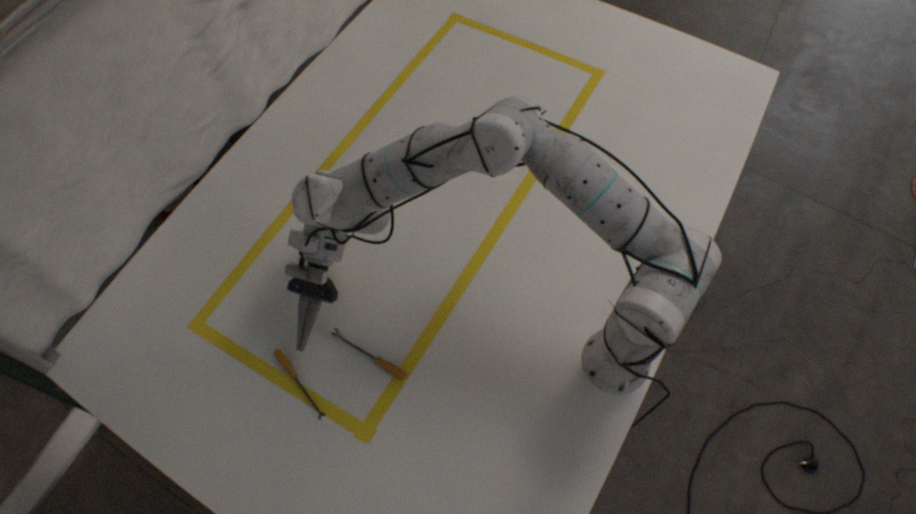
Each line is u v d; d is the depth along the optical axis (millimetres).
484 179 1589
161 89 1364
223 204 1584
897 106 2764
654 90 1721
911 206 2485
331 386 1340
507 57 1800
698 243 999
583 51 1804
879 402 2087
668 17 3083
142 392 1345
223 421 1309
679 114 1675
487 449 1263
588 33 1841
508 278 1451
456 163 976
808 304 2287
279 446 1280
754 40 2992
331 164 1631
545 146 998
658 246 998
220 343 1397
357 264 1483
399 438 1281
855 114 2742
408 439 1279
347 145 1660
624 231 991
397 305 1428
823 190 2538
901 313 2249
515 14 1892
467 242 1501
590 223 1017
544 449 1258
